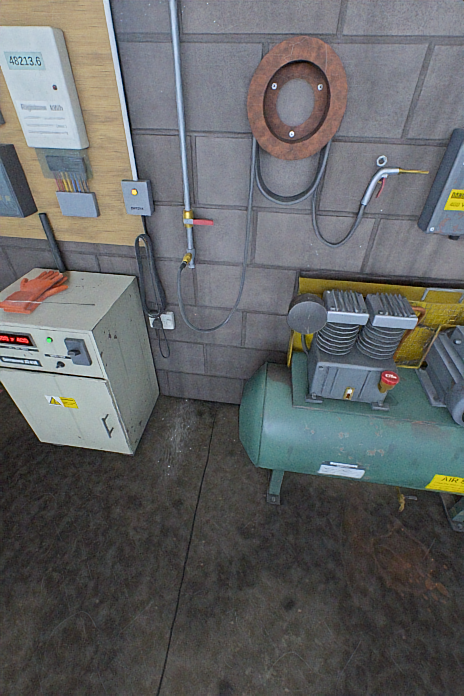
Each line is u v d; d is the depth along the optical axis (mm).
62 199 1220
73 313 1179
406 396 1137
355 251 1243
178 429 1794
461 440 1091
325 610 1182
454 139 951
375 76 913
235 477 1579
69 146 1064
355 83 928
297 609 1183
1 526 1386
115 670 1051
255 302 1456
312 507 1472
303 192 1097
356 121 985
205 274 1400
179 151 1106
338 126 903
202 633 1126
